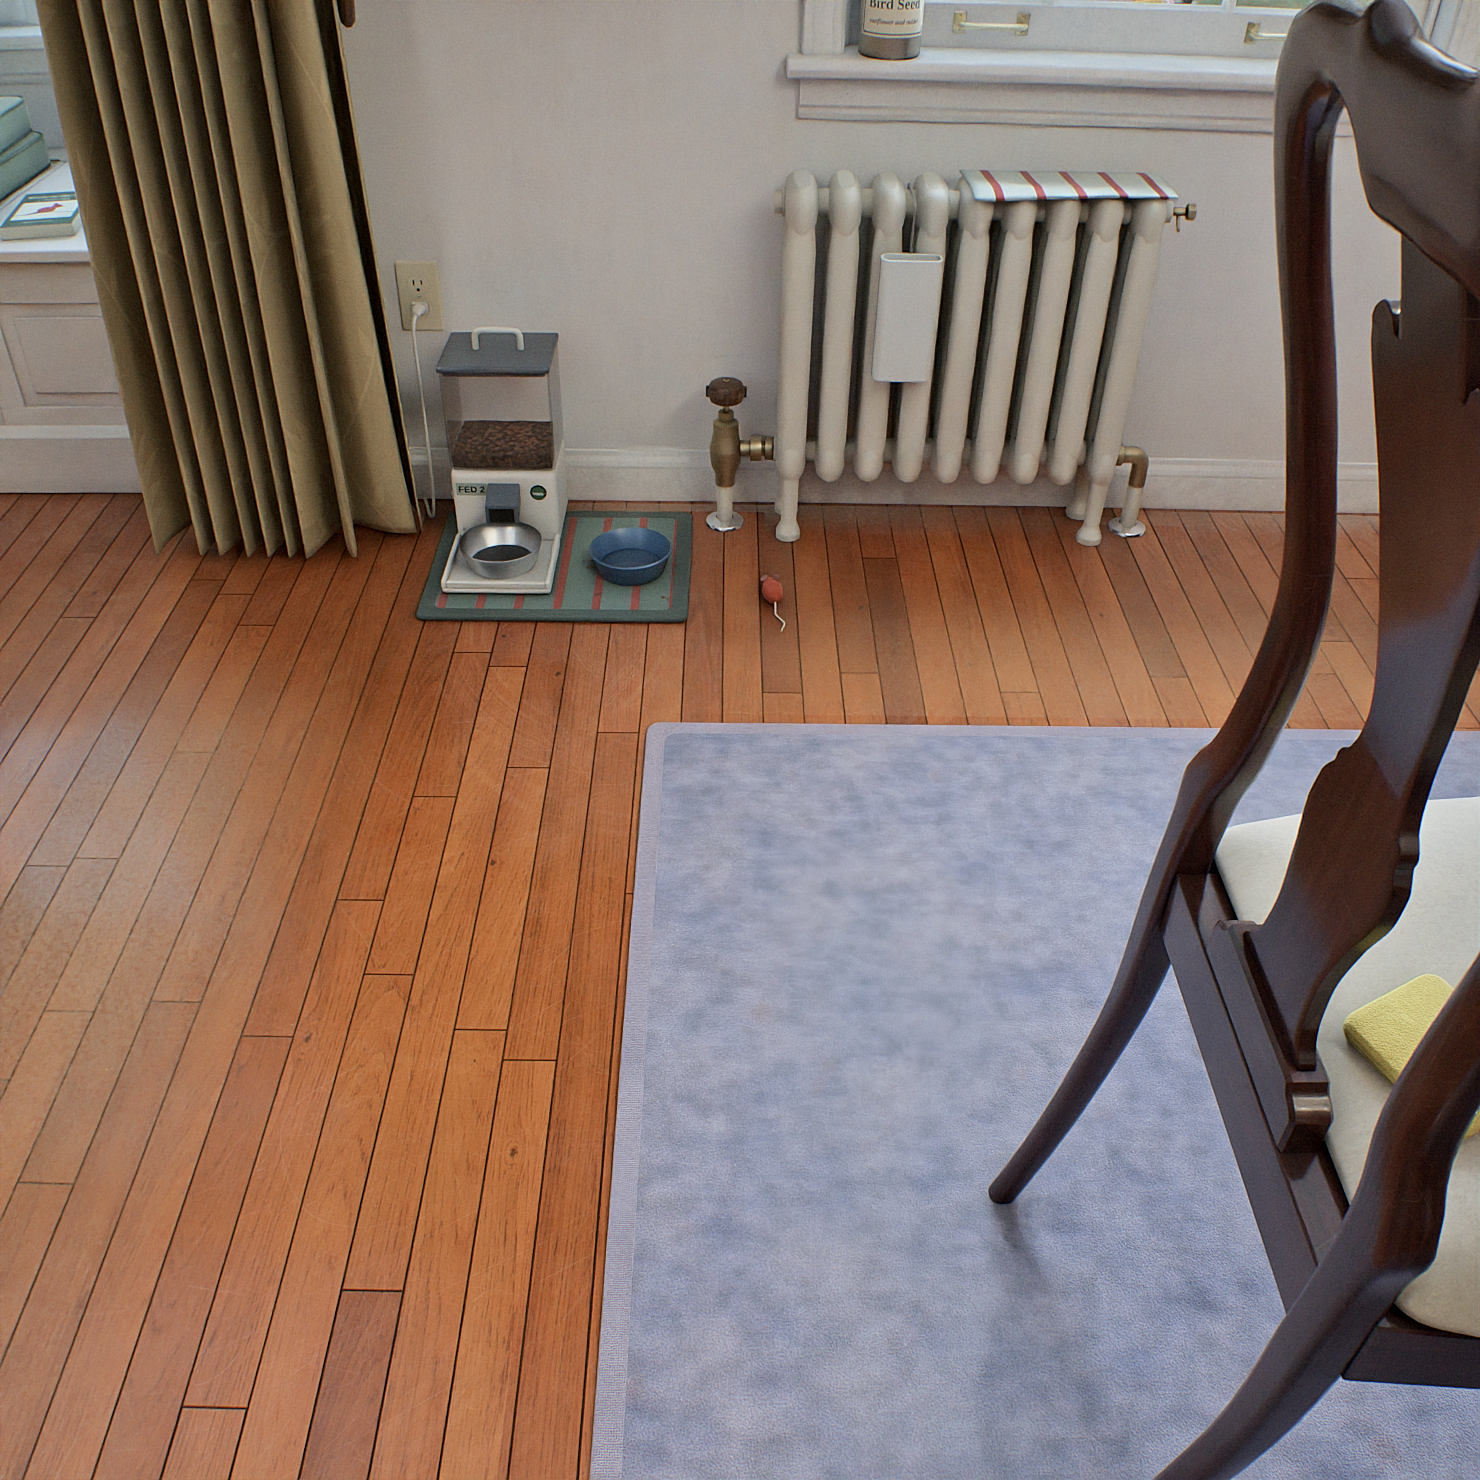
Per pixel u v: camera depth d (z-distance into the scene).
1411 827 0.713
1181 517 2.356
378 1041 1.427
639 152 2.004
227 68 1.730
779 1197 1.282
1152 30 1.959
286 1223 1.255
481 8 1.875
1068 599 2.137
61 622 2.036
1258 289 2.142
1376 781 0.739
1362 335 2.191
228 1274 1.213
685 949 1.529
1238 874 0.985
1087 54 1.959
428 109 1.960
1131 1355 1.163
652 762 1.787
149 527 2.265
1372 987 0.870
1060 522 2.331
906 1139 1.336
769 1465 1.085
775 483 2.344
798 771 1.779
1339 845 0.776
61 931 1.538
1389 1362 0.750
